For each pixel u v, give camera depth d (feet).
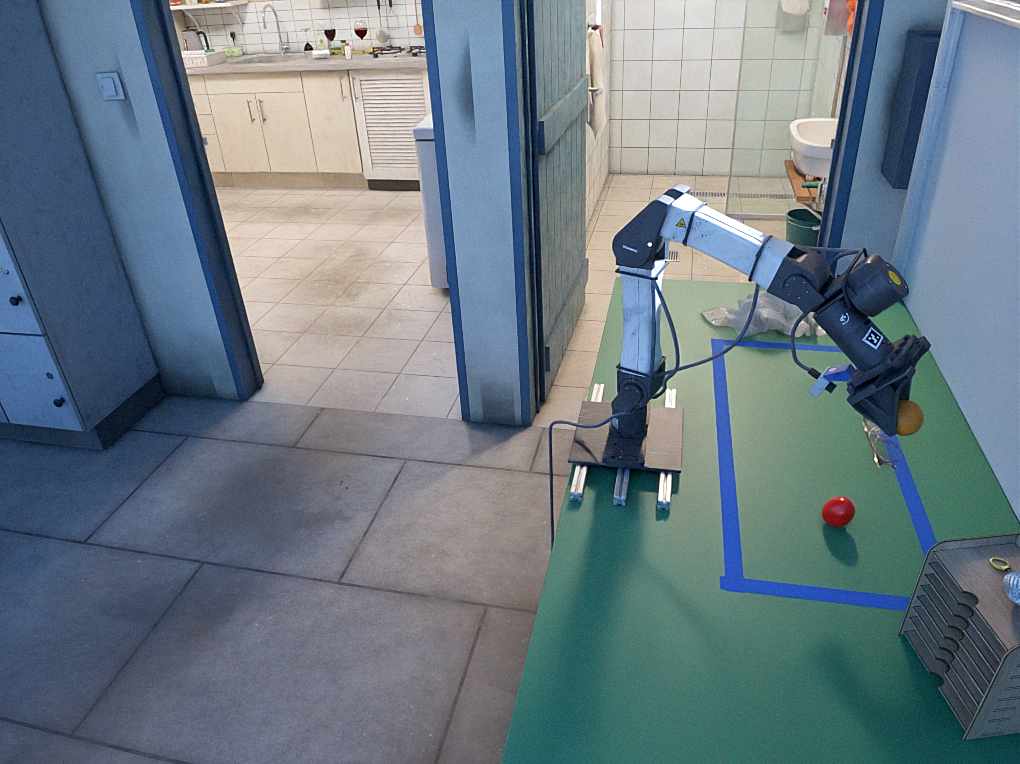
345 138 17.245
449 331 11.384
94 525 7.916
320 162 17.708
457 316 8.513
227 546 7.544
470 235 7.943
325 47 17.817
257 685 6.092
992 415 4.175
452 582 6.978
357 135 17.178
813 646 3.192
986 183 4.465
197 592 7.016
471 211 7.795
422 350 10.909
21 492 8.471
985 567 2.851
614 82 17.024
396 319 11.837
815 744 2.805
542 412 9.353
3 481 8.669
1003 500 3.905
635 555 3.721
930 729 2.824
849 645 3.184
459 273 8.215
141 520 7.952
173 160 8.273
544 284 8.756
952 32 5.054
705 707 2.972
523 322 8.359
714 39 16.075
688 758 2.790
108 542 7.674
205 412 9.759
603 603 3.467
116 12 7.502
